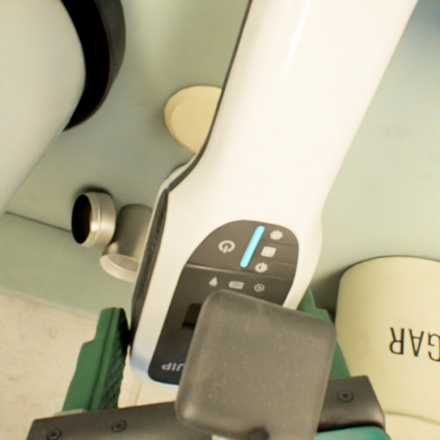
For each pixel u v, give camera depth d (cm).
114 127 37.3
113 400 22.0
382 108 30.9
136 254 41.9
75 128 38.4
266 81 16.8
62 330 47.1
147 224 43.5
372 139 33.0
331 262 45.0
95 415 17.9
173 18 29.1
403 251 41.6
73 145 40.0
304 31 15.9
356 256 43.5
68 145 40.1
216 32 29.3
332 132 17.9
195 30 29.5
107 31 27.9
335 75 16.8
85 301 47.3
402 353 37.4
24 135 24.7
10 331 46.1
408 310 39.1
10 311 46.9
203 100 32.7
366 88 17.2
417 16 26.0
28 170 26.4
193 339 10.4
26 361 45.1
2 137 23.3
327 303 50.8
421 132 31.7
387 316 39.3
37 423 18.0
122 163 40.4
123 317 25.8
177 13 28.8
